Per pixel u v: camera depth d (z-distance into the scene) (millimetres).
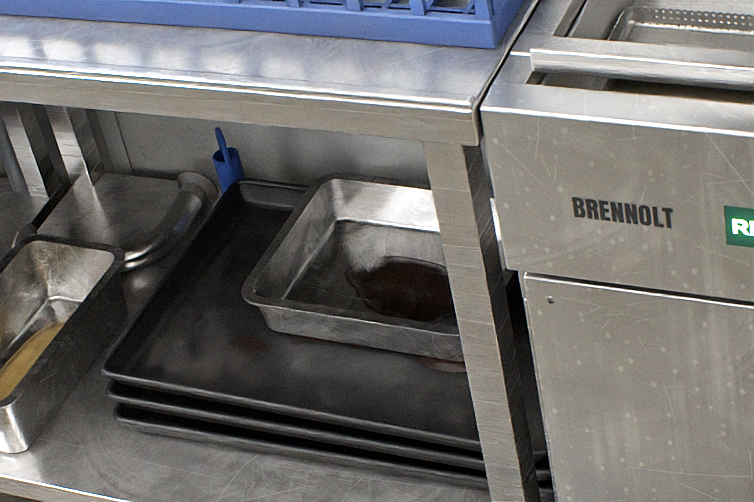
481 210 1734
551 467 1913
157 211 2732
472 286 1783
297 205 2436
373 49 1700
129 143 2897
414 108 1623
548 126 1582
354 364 2284
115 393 2344
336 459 2230
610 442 1831
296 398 2260
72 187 2825
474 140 1619
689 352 1704
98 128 2904
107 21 1841
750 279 1598
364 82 1663
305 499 2234
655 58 1559
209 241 2512
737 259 1589
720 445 1768
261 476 2279
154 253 2622
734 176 1531
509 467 1938
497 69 1640
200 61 1748
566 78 1693
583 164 1594
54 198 2889
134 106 1771
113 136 2898
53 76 1791
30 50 1831
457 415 2179
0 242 2820
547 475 2089
